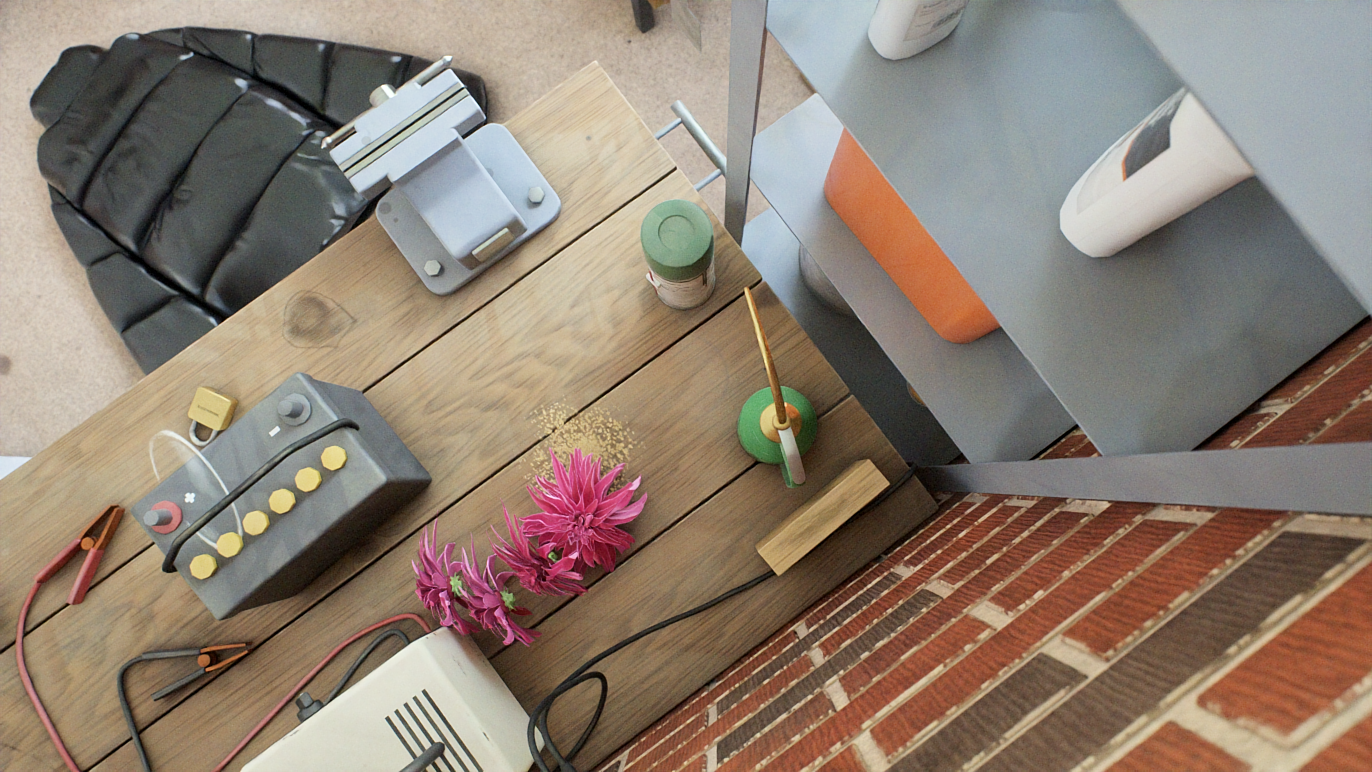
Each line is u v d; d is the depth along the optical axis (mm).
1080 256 619
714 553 1017
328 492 865
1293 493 426
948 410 931
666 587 1013
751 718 753
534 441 1026
